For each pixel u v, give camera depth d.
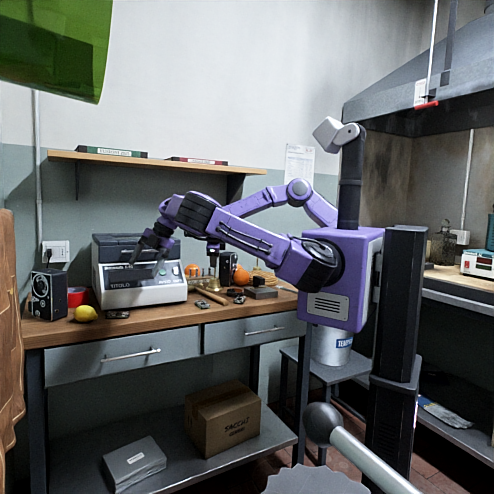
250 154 1.765
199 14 1.553
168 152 1.557
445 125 2.152
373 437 0.875
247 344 1.290
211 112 1.636
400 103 1.680
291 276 0.751
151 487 1.209
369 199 2.226
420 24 2.279
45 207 1.346
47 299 1.033
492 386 1.963
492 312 1.373
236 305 1.271
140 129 1.486
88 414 1.518
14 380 0.709
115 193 1.466
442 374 2.078
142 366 1.100
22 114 1.275
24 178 1.301
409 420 0.841
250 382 1.869
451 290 1.541
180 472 1.280
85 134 1.384
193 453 1.378
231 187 1.673
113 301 1.130
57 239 1.379
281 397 1.886
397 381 0.848
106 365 1.044
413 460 1.710
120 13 1.396
